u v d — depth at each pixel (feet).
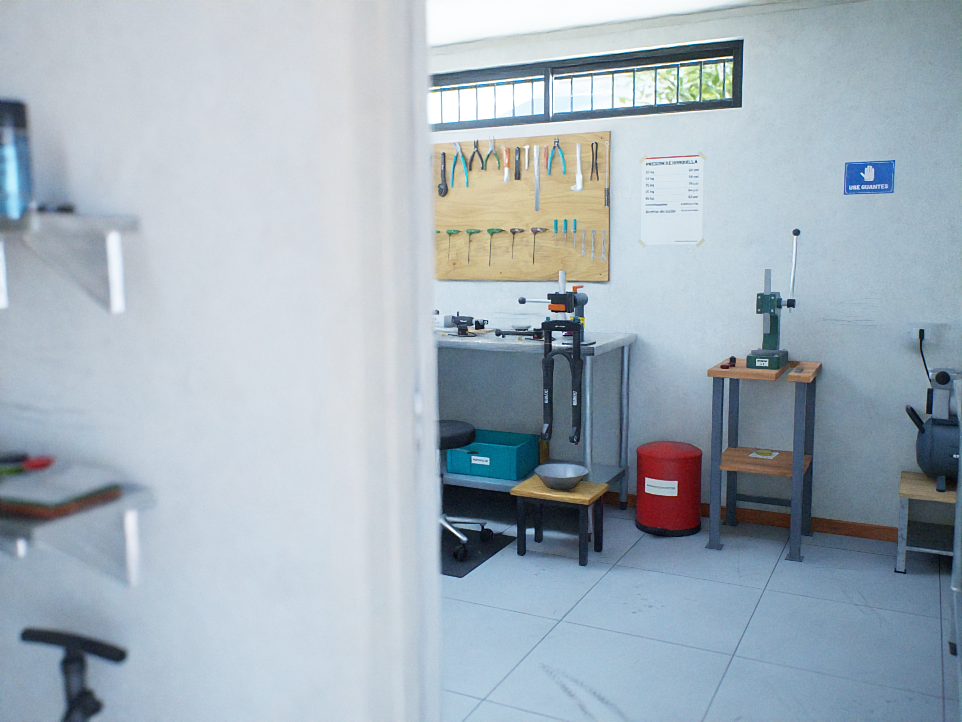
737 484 13.773
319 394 4.441
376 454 4.468
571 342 12.694
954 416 11.586
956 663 9.096
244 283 4.584
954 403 11.445
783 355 12.517
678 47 13.599
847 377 12.841
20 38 5.159
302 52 4.242
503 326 15.344
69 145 5.073
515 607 10.620
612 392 14.554
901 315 12.414
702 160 13.431
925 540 11.737
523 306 15.121
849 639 9.671
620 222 14.148
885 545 12.642
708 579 11.438
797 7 12.540
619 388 14.489
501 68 15.007
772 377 11.886
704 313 13.696
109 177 4.953
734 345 13.541
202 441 4.860
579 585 11.284
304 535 4.598
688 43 13.399
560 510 14.473
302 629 4.682
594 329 14.570
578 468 12.575
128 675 5.387
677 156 13.599
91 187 5.030
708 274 13.596
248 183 4.493
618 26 13.718
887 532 12.803
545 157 14.513
